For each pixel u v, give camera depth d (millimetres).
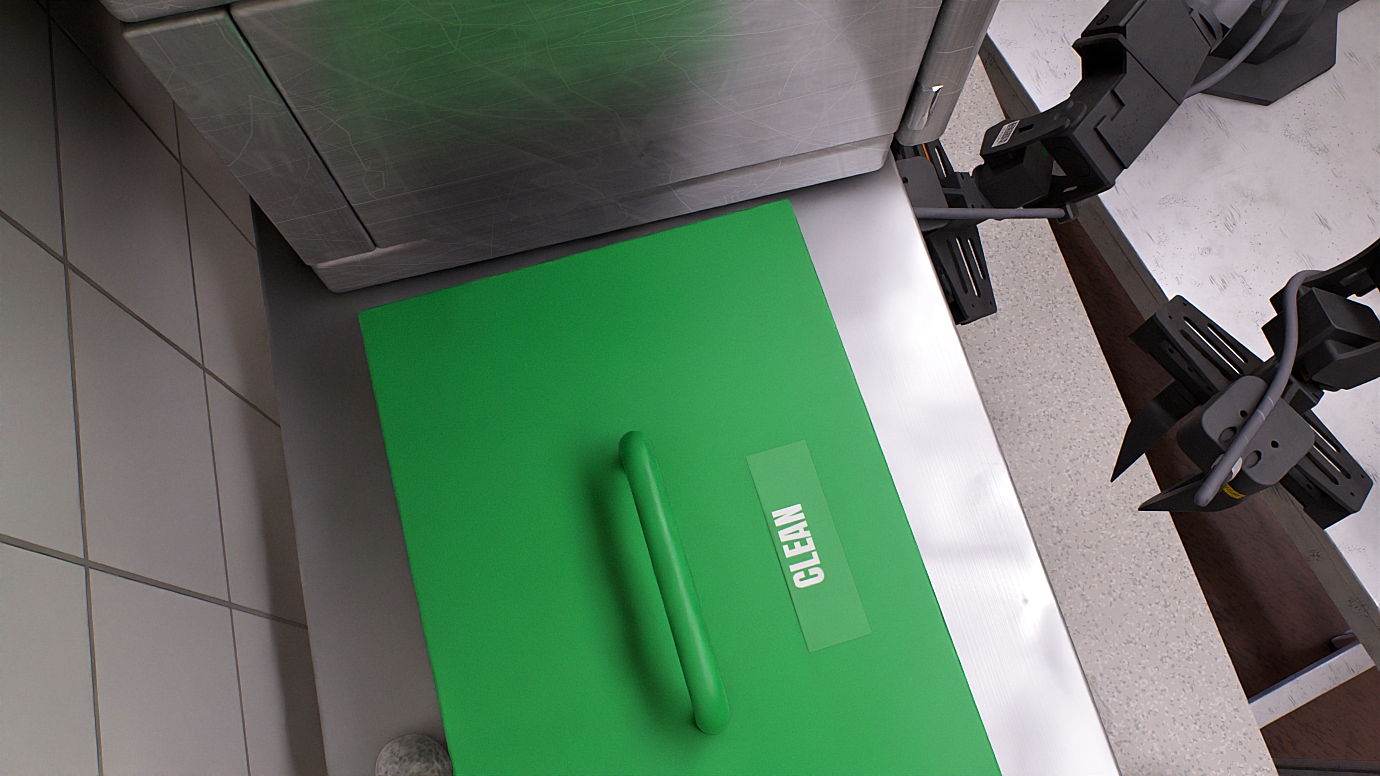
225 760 388
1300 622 1701
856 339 463
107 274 388
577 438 365
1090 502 847
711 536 354
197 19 290
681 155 422
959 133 961
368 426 448
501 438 365
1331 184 996
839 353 376
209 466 440
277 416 547
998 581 428
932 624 345
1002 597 426
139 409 388
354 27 307
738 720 334
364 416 450
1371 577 873
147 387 399
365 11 303
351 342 461
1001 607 425
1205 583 1721
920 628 344
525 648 341
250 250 570
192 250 482
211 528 427
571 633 343
